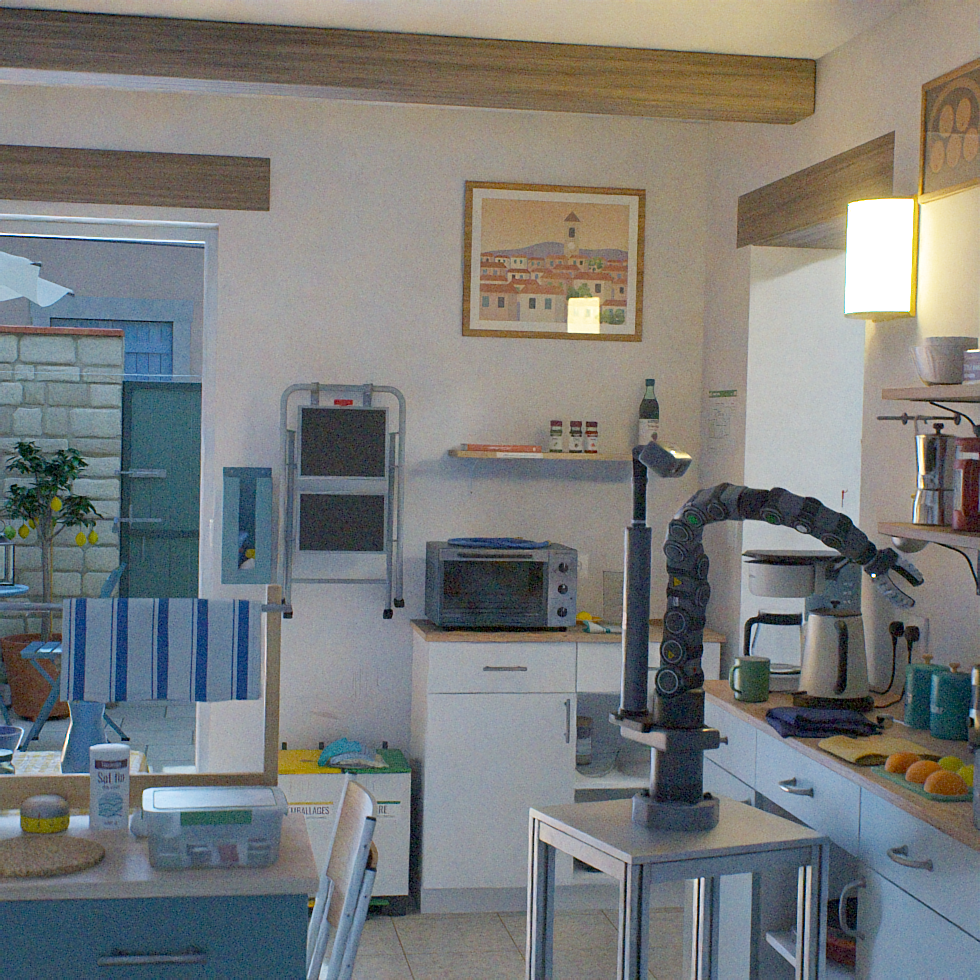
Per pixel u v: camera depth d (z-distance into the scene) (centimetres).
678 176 552.6
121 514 867.4
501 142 542.2
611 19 416.8
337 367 536.2
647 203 551.2
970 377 330.0
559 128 545.2
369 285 536.8
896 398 348.9
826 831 318.1
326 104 532.2
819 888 307.8
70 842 226.9
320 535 523.2
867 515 415.1
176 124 524.5
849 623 367.3
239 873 216.9
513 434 546.8
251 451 532.6
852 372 565.6
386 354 538.6
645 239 551.6
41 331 851.8
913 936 278.6
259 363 531.9
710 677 519.6
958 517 329.3
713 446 541.9
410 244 538.5
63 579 861.0
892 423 400.9
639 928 291.2
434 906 512.8
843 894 298.5
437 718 505.5
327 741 540.5
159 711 858.2
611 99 445.5
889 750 316.8
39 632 860.0
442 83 437.6
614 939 491.1
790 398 512.1
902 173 397.7
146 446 866.2
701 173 553.9
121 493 867.0
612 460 552.8
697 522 297.7
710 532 544.1
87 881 211.5
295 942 216.9
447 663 505.3
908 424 391.7
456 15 416.5
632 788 555.6
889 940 288.2
